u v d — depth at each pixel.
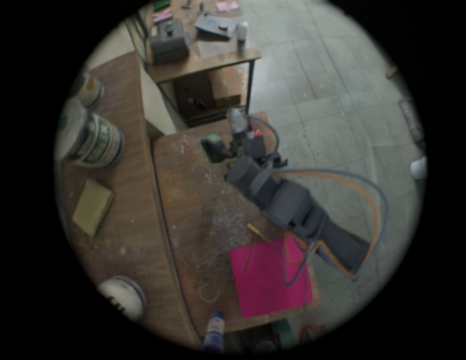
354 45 1.943
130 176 0.285
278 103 1.773
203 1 1.050
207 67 0.942
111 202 0.277
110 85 0.317
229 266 0.710
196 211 0.749
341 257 0.294
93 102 0.298
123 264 0.259
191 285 0.694
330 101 1.785
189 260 0.713
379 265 1.489
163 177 0.774
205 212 0.749
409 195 1.612
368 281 1.463
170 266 0.268
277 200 0.259
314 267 1.499
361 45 1.950
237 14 1.020
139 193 0.280
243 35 0.897
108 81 0.319
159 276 0.258
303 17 2.010
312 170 0.266
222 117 1.742
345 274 0.280
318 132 1.720
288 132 1.719
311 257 1.515
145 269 0.259
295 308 0.677
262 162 0.372
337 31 1.980
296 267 0.707
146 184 0.283
